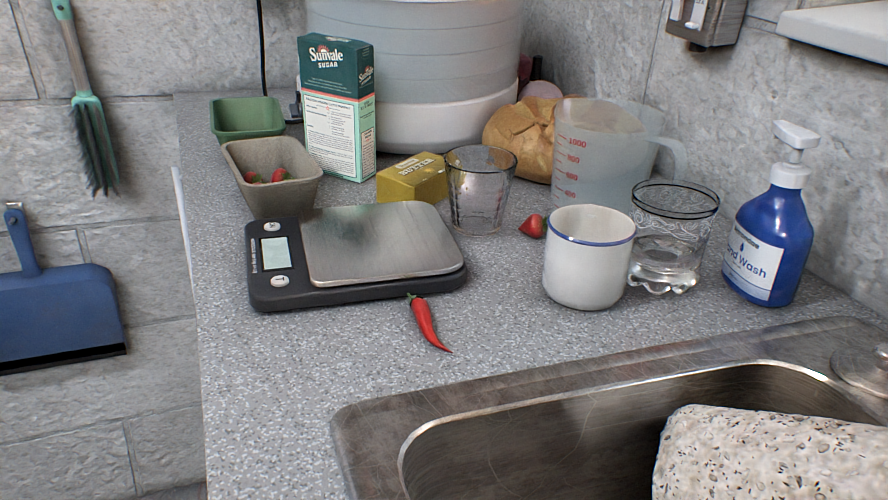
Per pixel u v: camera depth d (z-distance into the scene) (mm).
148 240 1377
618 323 695
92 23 1182
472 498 617
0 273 1329
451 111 996
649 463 667
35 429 1501
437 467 589
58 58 1192
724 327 695
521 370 624
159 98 1265
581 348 659
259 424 567
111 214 1334
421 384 610
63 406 1495
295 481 519
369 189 947
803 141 665
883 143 698
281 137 940
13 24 1154
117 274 1392
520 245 824
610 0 1076
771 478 527
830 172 753
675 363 641
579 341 668
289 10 1256
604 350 658
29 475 1549
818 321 702
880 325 707
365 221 802
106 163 1259
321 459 536
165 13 1203
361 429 560
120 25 1193
